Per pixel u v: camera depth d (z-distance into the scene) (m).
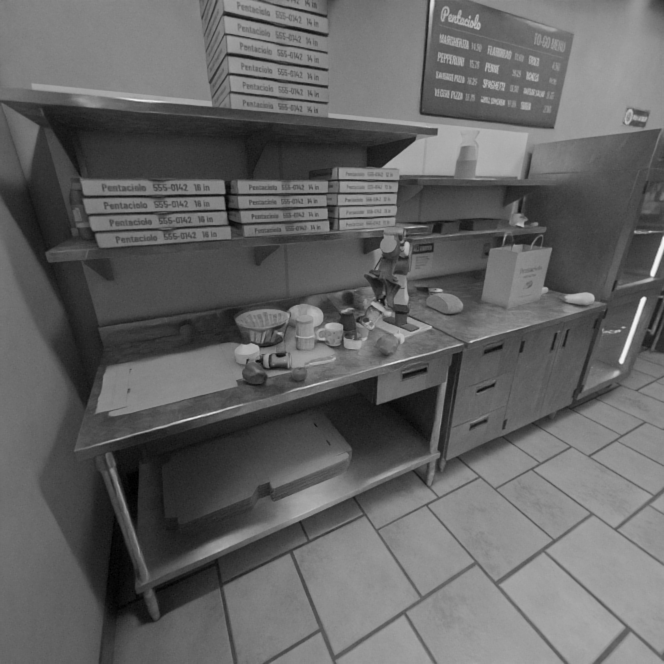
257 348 1.380
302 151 1.680
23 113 0.997
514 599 1.359
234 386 1.210
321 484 1.608
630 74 2.616
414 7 1.699
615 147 1.940
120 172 1.378
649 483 1.887
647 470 1.974
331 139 1.553
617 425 2.351
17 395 0.892
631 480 1.908
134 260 1.503
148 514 1.466
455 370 1.657
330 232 1.405
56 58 1.192
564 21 2.158
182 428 1.041
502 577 1.440
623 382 2.872
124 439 0.970
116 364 1.372
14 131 1.203
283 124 1.195
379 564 1.491
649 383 2.860
